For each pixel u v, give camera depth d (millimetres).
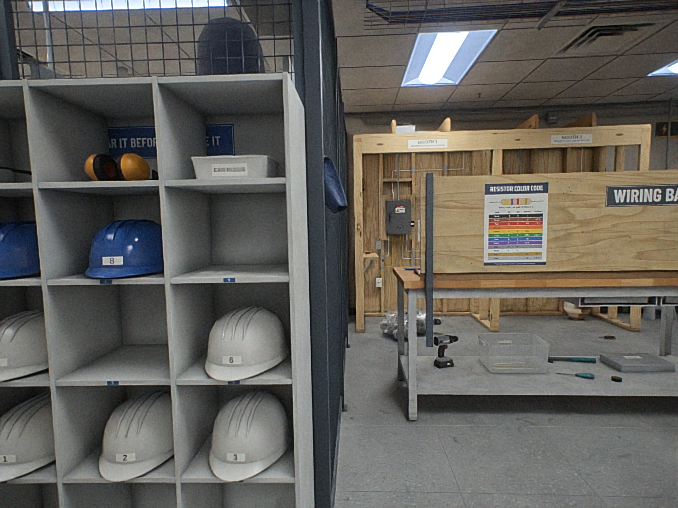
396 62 3549
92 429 1181
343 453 2218
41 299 1335
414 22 2446
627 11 2404
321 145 1252
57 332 1049
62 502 1067
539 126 5107
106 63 3477
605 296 2437
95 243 1040
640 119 5051
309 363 1274
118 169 1025
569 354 3741
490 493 1882
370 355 3800
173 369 1021
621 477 1990
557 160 5122
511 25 2927
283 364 1116
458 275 2426
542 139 4293
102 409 1227
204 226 1234
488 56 3469
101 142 1241
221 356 1039
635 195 2325
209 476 1050
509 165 5152
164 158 985
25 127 1285
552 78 4068
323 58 1666
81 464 1120
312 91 1238
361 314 4552
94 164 1024
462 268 2405
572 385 2531
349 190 5280
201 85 980
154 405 1153
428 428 2464
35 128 990
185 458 1081
